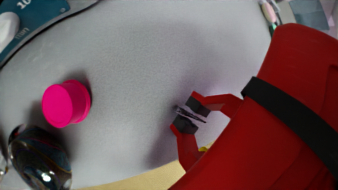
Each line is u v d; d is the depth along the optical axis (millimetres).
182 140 79
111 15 74
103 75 84
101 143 91
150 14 89
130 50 90
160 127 113
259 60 175
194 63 117
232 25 134
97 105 86
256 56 169
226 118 151
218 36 125
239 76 151
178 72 111
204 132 138
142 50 94
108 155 95
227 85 142
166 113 113
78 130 80
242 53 149
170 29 100
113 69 87
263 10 171
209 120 138
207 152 54
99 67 81
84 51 72
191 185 51
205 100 77
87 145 85
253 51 163
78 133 80
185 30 106
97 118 87
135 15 83
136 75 96
